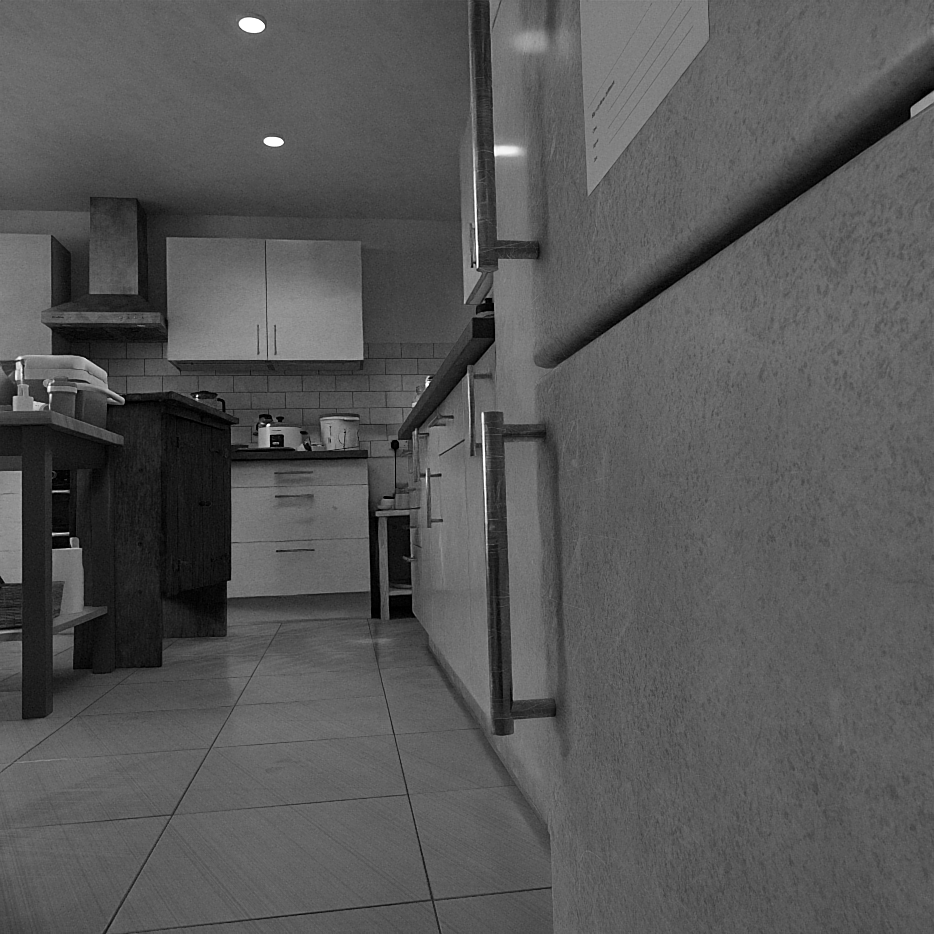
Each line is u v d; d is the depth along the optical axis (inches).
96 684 111.72
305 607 171.57
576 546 26.72
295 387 193.63
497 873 49.66
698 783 17.80
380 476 195.84
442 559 90.69
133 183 173.80
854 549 12.17
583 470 25.75
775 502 14.36
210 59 127.87
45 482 95.12
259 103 141.92
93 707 97.89
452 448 80.41
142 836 57.31
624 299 22.23
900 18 10.92
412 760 72.96
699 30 16.87
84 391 112.02
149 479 126.27
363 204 189.64
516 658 52.39
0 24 117.26
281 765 72.66
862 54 11.72
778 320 14.13
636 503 21.17
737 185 15.46
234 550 167.52
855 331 12.03
